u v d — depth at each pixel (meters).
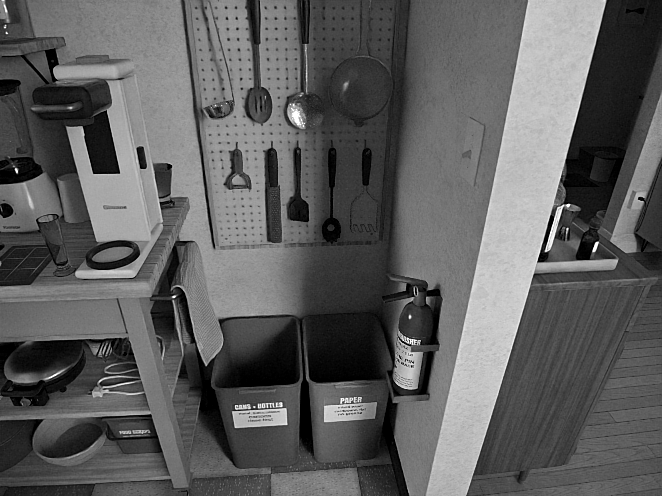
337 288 1.594
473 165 0.789
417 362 1.051
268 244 1.451
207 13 1.105
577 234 1.145
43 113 0.758
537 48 0.624
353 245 1.511
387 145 1.320
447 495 1.180
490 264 0.807
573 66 0.642
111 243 1.002
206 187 1.359
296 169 1.315
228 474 1.509
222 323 1.564
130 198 0.975
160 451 1.378
